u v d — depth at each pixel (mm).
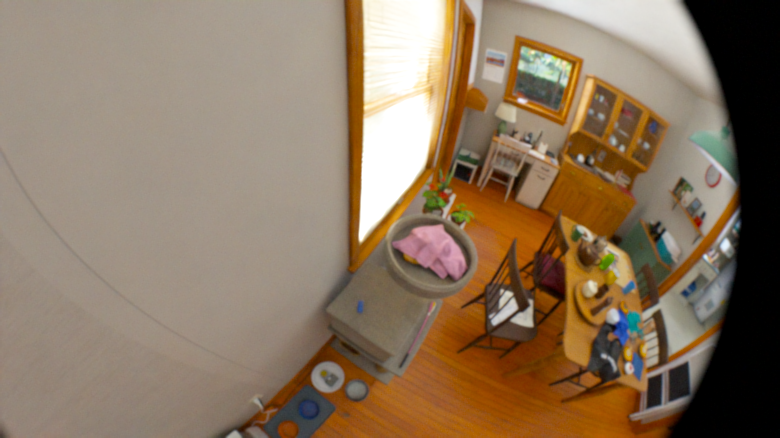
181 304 354
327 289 928
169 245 302
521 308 701
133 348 271
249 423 915
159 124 225
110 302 225
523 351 1107
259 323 608
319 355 1331
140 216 246
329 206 661
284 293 656
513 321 964
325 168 568
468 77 1804
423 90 1109
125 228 230
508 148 2135
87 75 119
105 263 211
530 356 1056
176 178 277
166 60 192
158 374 333
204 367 465
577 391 659
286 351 873
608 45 753
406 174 1299
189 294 365
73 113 123
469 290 1616
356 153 629
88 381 175
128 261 245
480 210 2350
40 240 117
